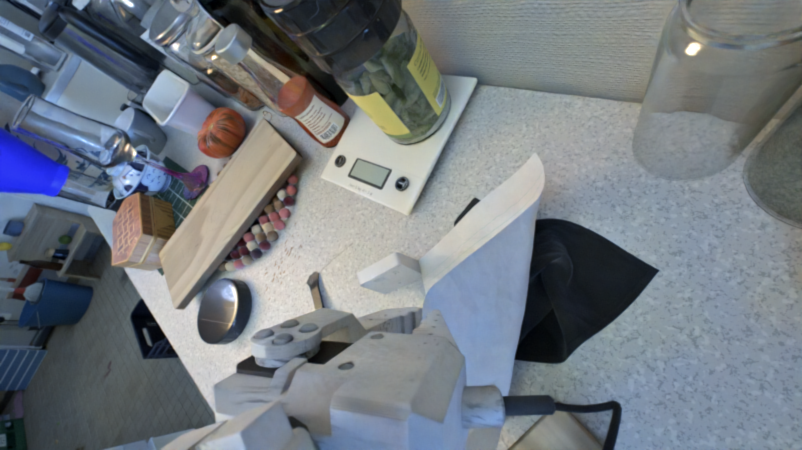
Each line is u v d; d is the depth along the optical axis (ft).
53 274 8.117
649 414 0.680
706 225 0.731
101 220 2.475
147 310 5.490
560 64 0.923
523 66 1.004
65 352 7.620
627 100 0.929
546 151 0.962
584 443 0.685
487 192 1.013
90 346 7.123
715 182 0.747
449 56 1.135
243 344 1.324
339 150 1.324
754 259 0.676
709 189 0.748
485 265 0.635
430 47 1.139
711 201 0.740
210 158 1.946
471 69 1.144
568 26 0.796
